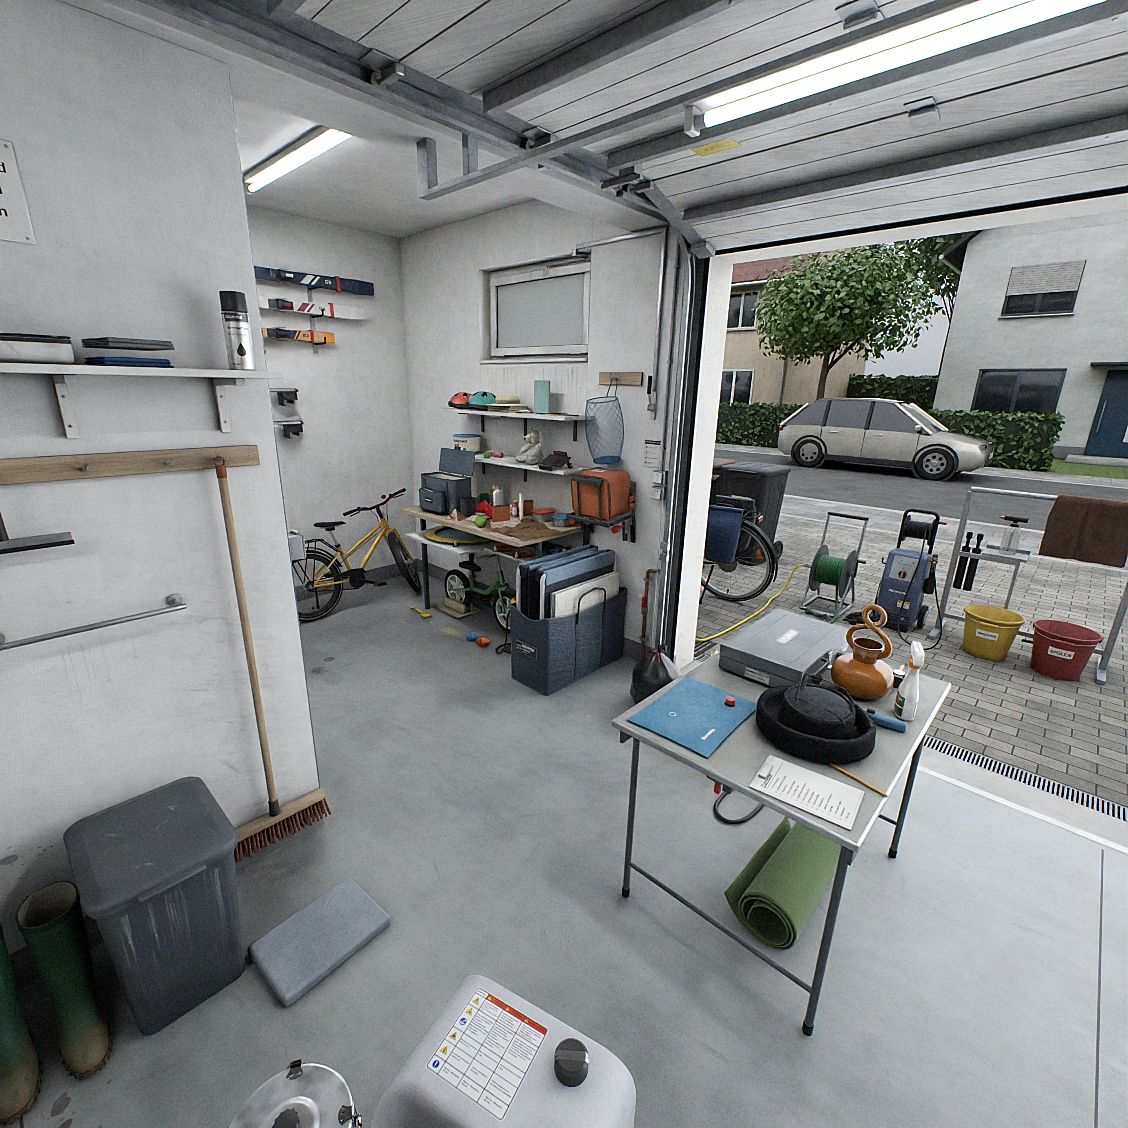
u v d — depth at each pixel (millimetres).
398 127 1809
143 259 1426
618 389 3227
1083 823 2262
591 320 3259
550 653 3039
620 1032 1496
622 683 3261
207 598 1706
